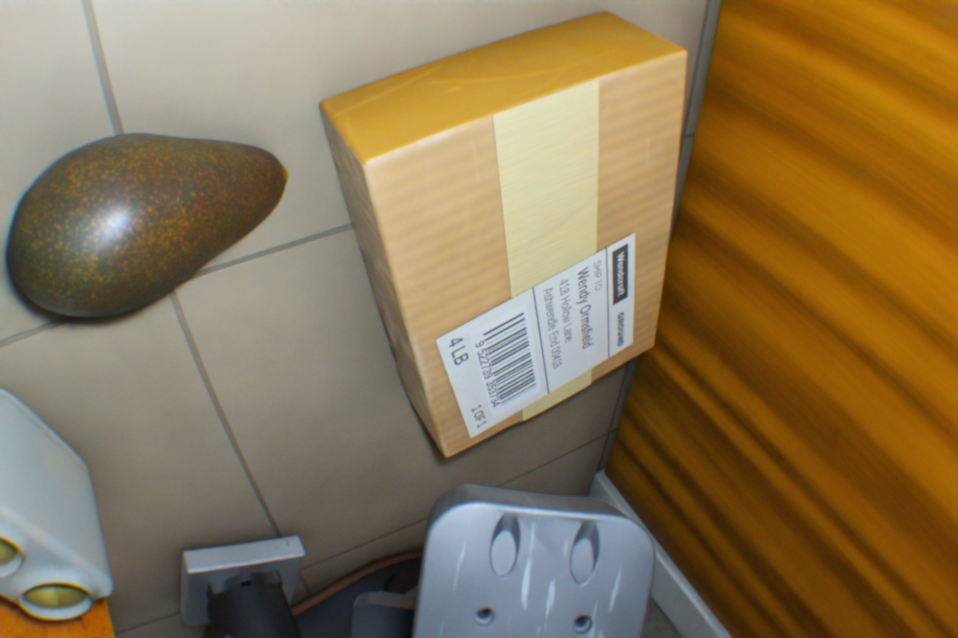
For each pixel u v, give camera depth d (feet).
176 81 0.713
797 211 1.053
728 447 1.425
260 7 0.711
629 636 0.382
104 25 0.620
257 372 1.074
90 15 0.604
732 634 1.598
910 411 0.927
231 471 1.193
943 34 0.687
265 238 0.923
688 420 1.544
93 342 0.864
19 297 0.753
